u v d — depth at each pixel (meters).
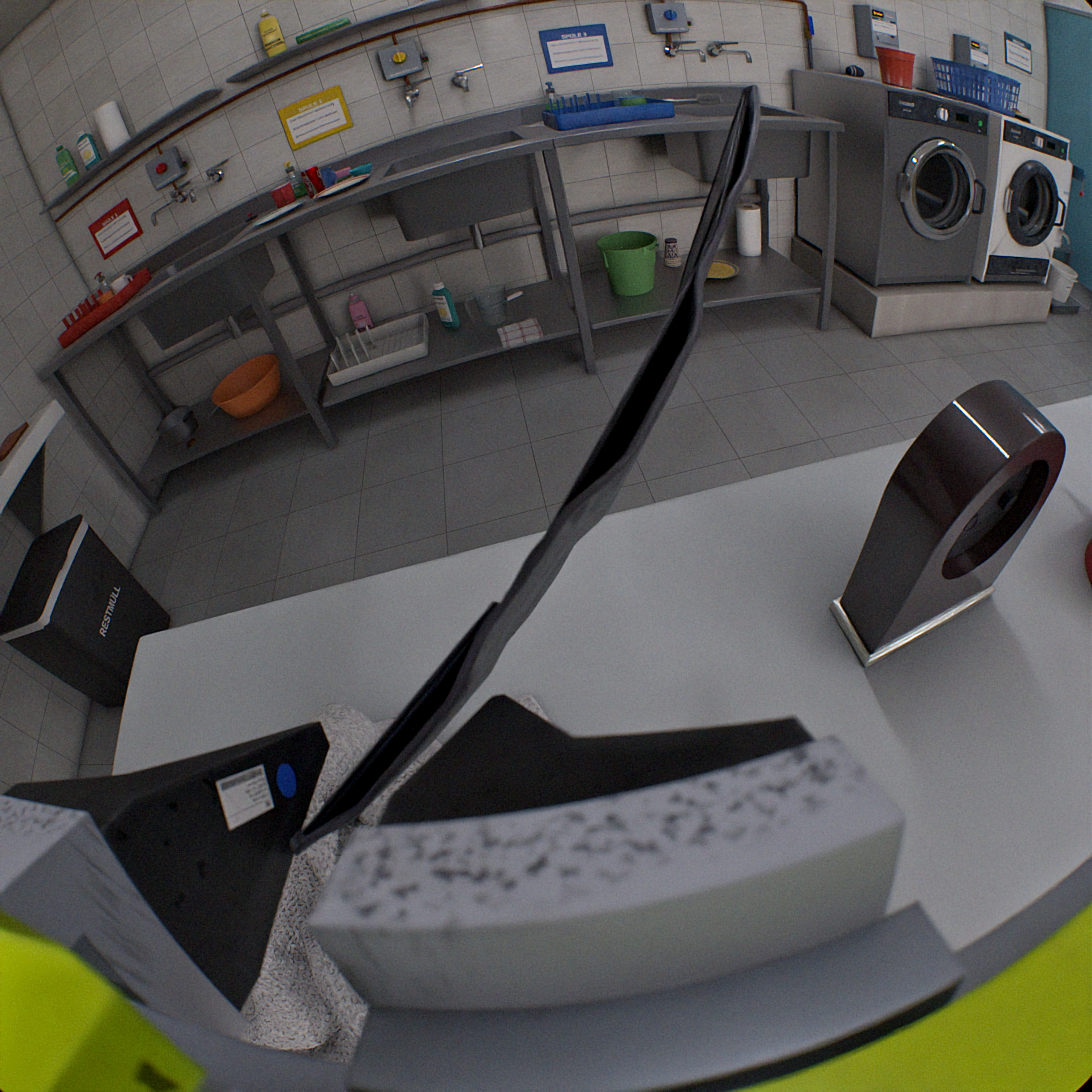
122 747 0.306
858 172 1.443
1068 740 0.180
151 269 1.707
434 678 0.081
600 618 0.309
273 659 0.335
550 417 1.827
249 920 0.058
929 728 0.219
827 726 0.238
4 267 1.092
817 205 1.818
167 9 0.856
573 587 0.326
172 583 1.720
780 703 0.253
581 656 0.296
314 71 1.308
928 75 1.344
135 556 1.895
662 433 1.668
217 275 1.433
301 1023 0.156
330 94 1.399
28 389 1.314
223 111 1.317
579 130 1.293
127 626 1.356
